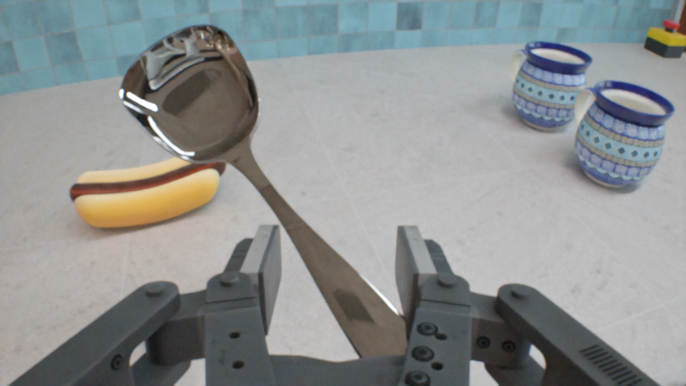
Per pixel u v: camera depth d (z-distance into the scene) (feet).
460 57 2.641
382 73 2.384
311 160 1.652
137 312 0.329
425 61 2.560
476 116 1.978
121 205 1.229
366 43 2.659
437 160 1.664
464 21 2.736
